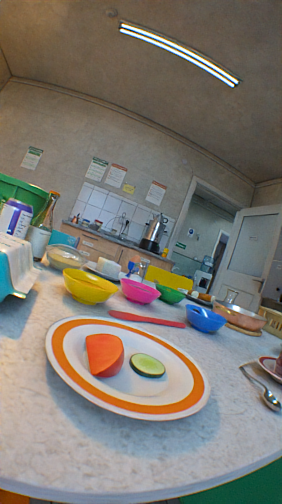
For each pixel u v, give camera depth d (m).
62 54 1.537
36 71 1.872
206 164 2.798
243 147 2.319
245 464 0.066
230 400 0.146
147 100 2.135
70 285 0.280
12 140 2.124
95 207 2.462
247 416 0.121
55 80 2.056
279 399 0.153
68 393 0.106
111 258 2.102
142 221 2.618
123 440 0.080
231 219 5.048
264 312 0.599
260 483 0.181
